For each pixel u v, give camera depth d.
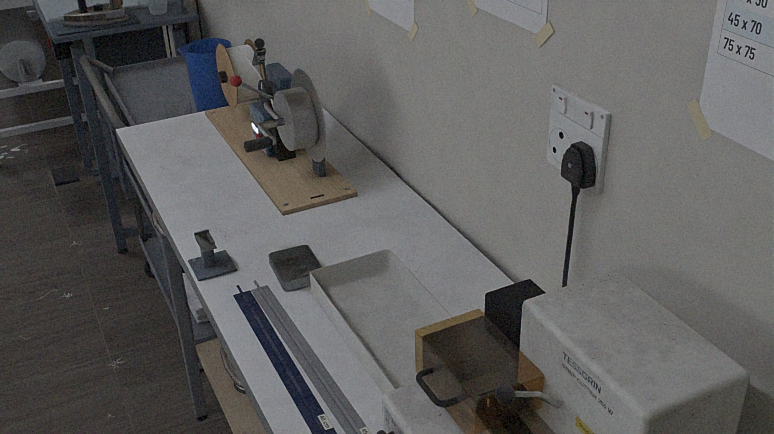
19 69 3.979
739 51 0.890
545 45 1.203
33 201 3.593
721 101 0.930
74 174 3.456
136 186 2.680
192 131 1.999
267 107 1.732
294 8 2.138
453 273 1.466
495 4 1.291
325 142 1.639
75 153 3.979
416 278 1.378
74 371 2.649
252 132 1.956
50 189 3.681
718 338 1.032
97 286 3.041
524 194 1.357
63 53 2.930
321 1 1.956
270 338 1.323
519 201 1.376
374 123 1.851
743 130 0.912
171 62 2.786
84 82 2.868
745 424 1.027
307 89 1.656
